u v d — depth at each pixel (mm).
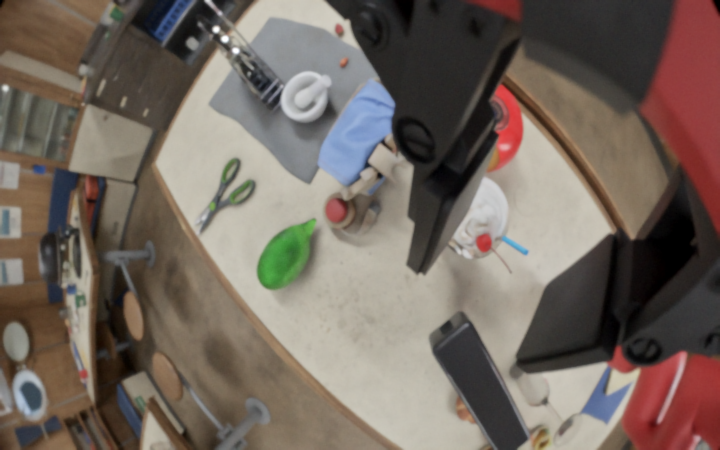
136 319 1025
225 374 1395
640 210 861
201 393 1453
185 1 937
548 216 398
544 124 396
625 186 901
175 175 568
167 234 1501
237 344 1368
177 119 575
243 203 517
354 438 1227
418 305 448
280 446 1322
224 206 528
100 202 1207
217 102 540
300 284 490
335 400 477
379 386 459
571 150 370
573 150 364
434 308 442
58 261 579
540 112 381
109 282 1620
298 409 1292
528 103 393
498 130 310
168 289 1501
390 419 454
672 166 642
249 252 513
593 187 369
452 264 437
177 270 1475
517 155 412
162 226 1515
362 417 465
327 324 480
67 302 945
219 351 1400
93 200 1132
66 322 875
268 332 505
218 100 539
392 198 458
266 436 1342
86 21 462
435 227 53
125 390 1206
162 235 1515
